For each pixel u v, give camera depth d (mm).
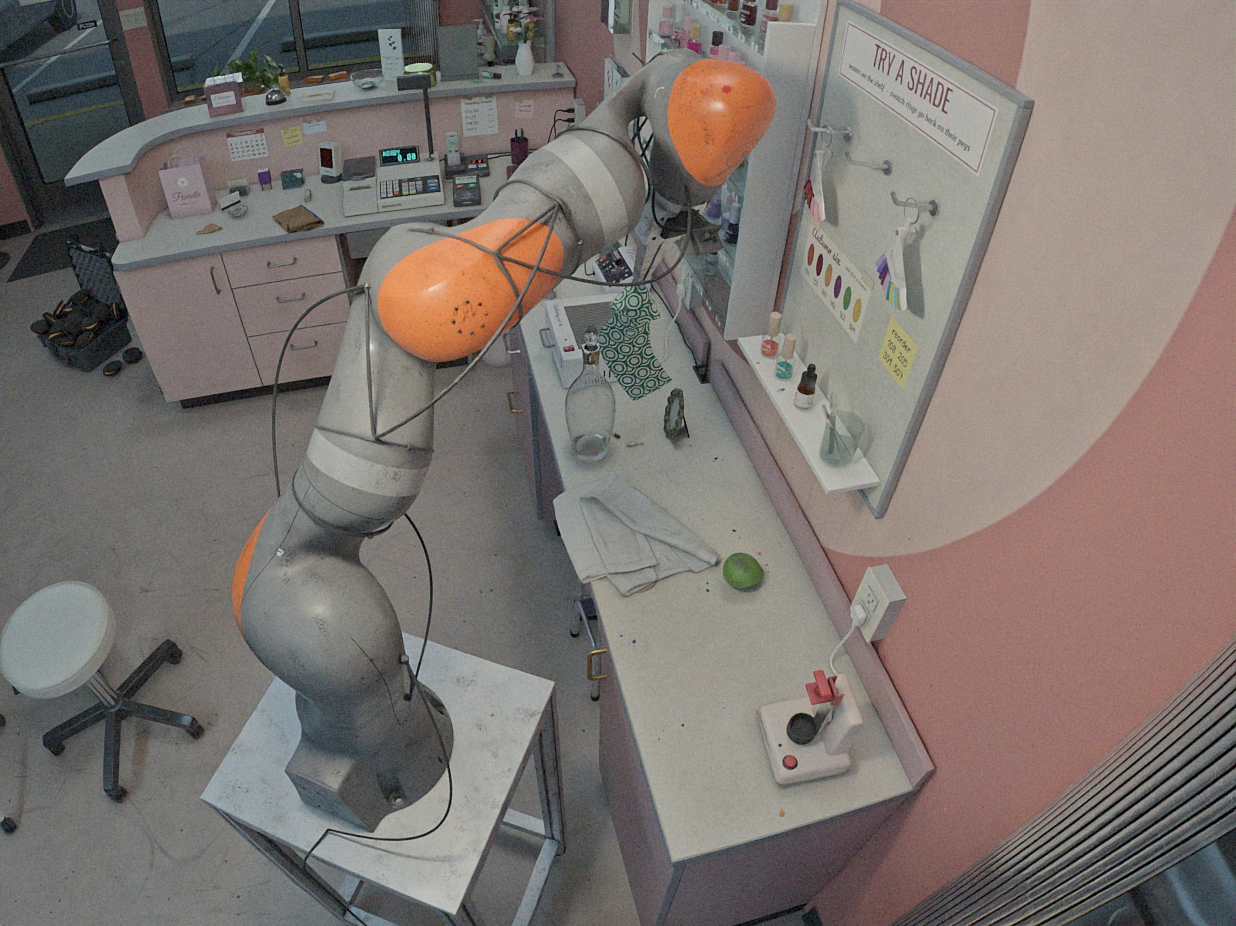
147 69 3713
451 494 2701
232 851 1777
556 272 758
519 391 2430
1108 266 671
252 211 2617
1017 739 914
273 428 964
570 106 2934
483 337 745
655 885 1331
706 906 1406
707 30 1484
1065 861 642
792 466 1504
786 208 1308
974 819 1024
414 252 728
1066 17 637
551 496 2440
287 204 2653
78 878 1657
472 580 2447
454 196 2638
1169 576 652
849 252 1130
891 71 926
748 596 1408
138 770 1898
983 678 977
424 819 1073
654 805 1129
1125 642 717
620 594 1399
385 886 999
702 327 1897
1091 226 681
